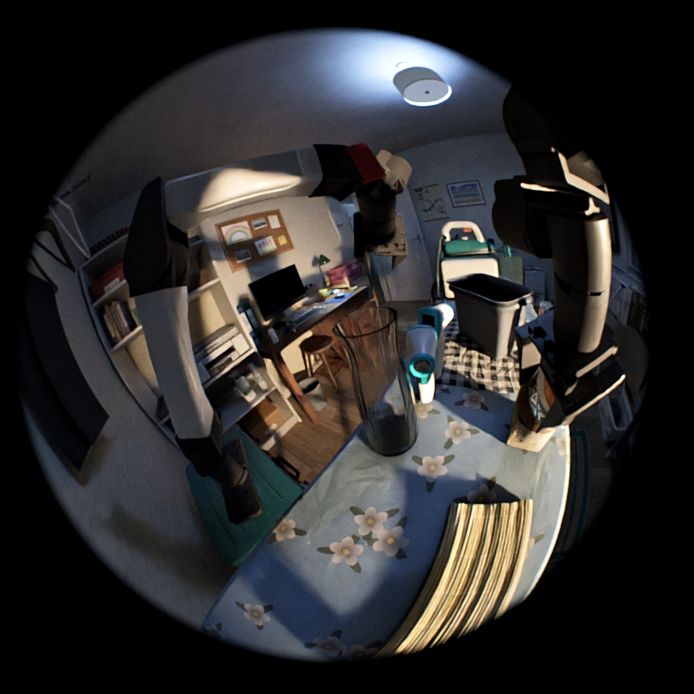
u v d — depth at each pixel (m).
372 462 0.253
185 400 0.190
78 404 0.141
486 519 0.102
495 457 0.168
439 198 1.945
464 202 1.735
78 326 0.294
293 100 0.529
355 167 0.164
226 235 1.354
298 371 2.098
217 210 0.160
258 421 1.378
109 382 0.469
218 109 0.357
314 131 1.046
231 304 1.138
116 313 0.601
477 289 0.406
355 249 0.338
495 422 0.212
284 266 1.855
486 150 0.974
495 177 1.183
